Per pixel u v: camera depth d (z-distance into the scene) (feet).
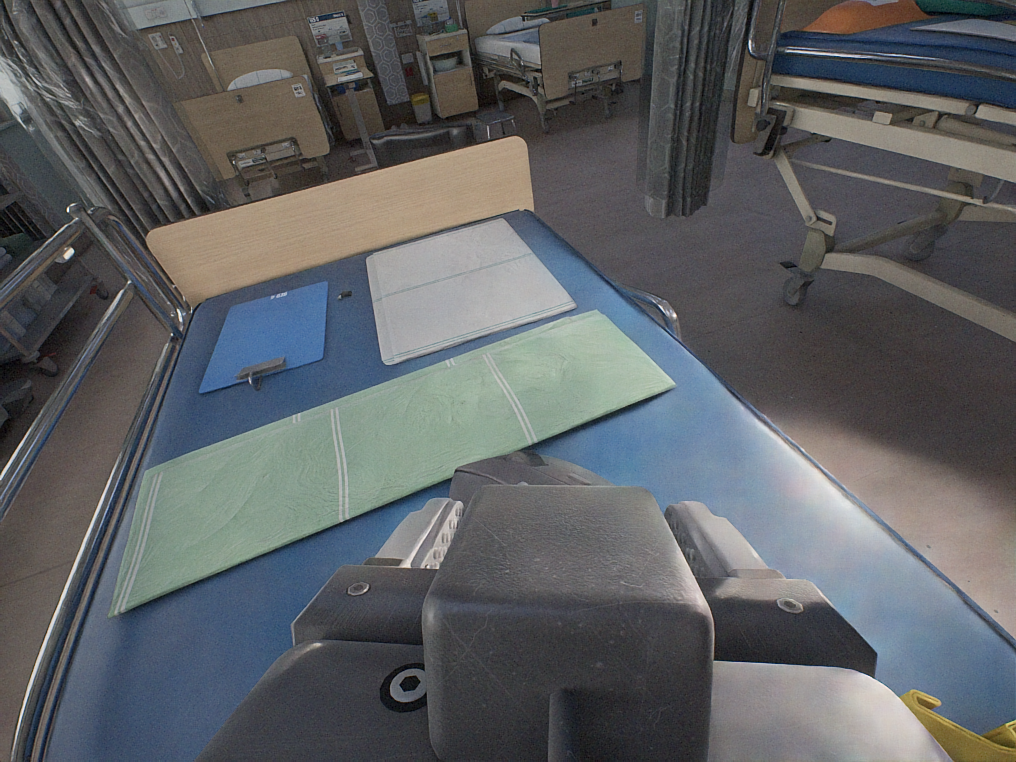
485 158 3.943
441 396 2.294
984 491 3.992
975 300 4.209
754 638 0.231
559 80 12.539
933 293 4.504
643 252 7.966
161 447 2.386
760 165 10.142
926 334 5.522
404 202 3.936
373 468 2.007
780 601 0.258
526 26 16.011
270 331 3.066
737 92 5.433
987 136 4.015
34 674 1.664
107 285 10.337
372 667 0.217
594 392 2.160
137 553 1.855
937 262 6.567
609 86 13.897
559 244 3.446
